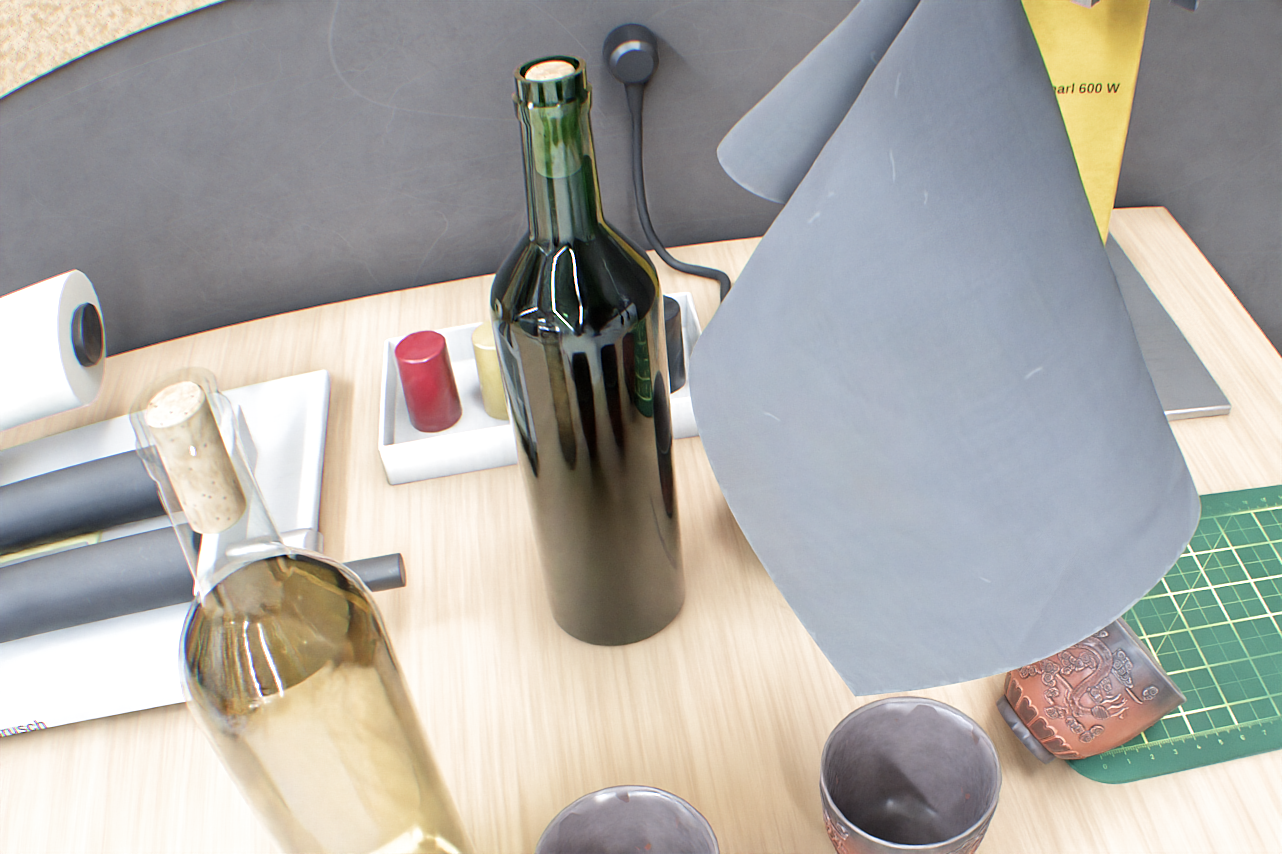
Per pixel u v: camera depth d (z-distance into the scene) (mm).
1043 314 294
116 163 682
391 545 673
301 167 741
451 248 828
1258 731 609
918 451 325
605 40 733
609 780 582
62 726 585
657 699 613
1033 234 281
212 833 552
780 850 562
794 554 376
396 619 639
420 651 626
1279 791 590
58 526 612
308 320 808
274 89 688
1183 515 351
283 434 702
